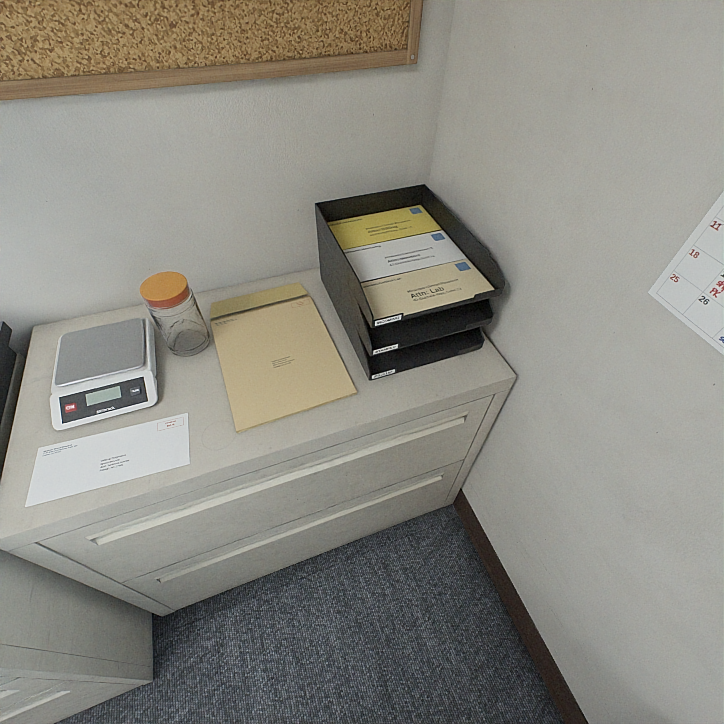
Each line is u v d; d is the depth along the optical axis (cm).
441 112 84.5
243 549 98.7
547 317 70.1
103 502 63.5
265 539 99.8
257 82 70.3
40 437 70.6
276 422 73.1
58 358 76.8
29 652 65.9
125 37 60.0
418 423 81.1
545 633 100.5
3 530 60.7
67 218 75.5
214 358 82.5
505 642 110.2
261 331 86.8
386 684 104.2
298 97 74.1
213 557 94.7
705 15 39.4
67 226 76.4
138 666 98.6
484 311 80.0
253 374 79.3
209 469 67.2
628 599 69.8
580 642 87.0
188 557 89.6
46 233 76.1
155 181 76.0
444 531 128.4
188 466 67.5
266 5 62.8
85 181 72.2
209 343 85.2
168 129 70.8
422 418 80.1
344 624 112.2
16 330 87.9
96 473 66.4
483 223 80.5
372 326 67.8
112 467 67.1
